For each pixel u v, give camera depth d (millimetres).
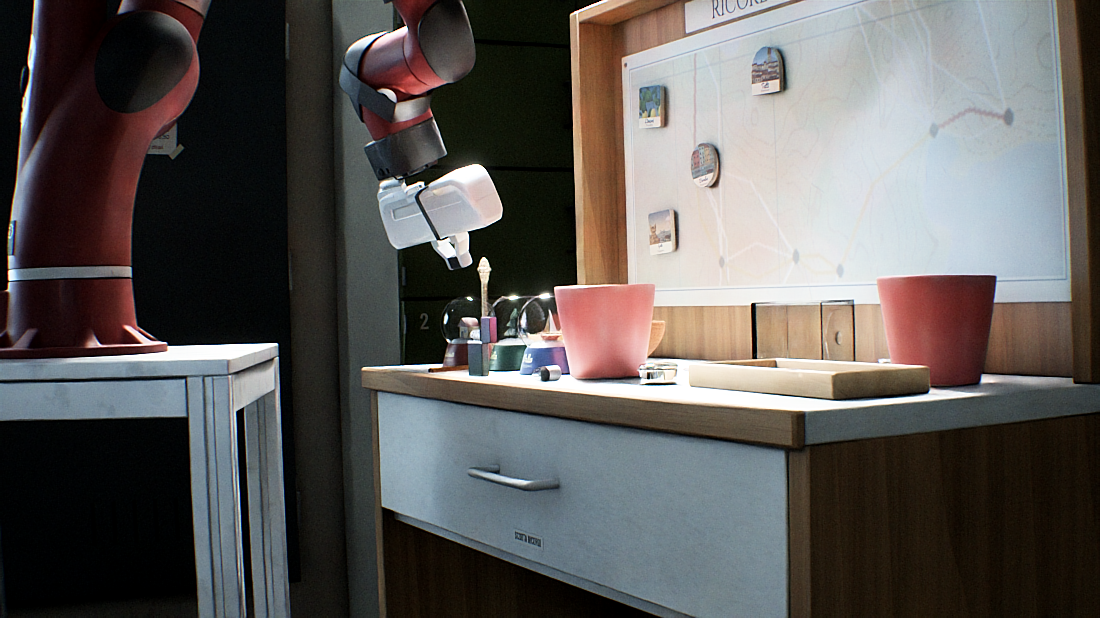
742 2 1687
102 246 1408
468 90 3122
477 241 3131
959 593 1070
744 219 1697
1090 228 1141
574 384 1378
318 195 3458
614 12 1884
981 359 1194
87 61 1409
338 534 3477
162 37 1433
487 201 1747
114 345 1402
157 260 3170
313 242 3452
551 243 3215
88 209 1392
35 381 1253
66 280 1388
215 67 3232
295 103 3430
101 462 3106
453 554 1866
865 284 1495
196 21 1653
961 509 1069
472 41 1689
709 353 1781
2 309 1418
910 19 1410
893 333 1206
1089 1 1146
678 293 1838
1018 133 1279
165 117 1467
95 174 1390
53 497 3052
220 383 1256
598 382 1399
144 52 1412
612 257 1979
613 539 1260
